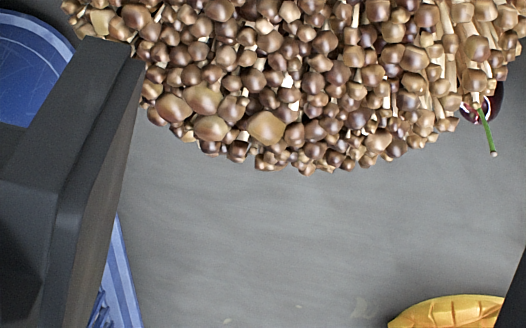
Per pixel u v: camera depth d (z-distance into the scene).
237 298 0.607
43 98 0.462
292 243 0.553
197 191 0.544
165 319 0.648
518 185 0.472
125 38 0.294
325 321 0.599
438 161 0.476
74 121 0.093
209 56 0.293
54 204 0.081
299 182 0.515
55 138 0.089
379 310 0.575
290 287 0.584
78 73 0.103
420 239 0.520
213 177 0.532
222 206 0.547
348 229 0.531
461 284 0.538
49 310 0.086
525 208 0.482
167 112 0.310
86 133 0.091
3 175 0.081
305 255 0.558
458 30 0.310
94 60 0.107
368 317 0.583
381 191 0.502
